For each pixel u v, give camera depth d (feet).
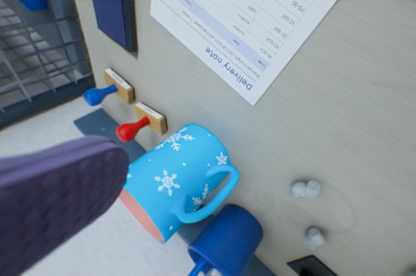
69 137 1.517
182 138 0.840
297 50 0.490
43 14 1.572
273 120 0.639
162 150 0.795
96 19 0.916
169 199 0.692
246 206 1.009
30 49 1.958
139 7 0.760
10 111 1.404
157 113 1.052
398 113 0.428
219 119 0.800
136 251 1.191
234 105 0.711
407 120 0.425
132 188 0.668
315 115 0.545
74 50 1.550
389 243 0.603
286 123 0.615
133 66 1.003
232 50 0.598
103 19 0.875
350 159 0.546
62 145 0.170
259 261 1.216
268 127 0.666
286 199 0.793
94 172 0.180
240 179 0.921
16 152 1.372
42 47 2.009
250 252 0.942
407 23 0.355
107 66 1.185
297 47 0.483
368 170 0.531
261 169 0.795
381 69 0.409
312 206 0.724
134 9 0.778
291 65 0.517
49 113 1.598
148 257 1.187
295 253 0.948
